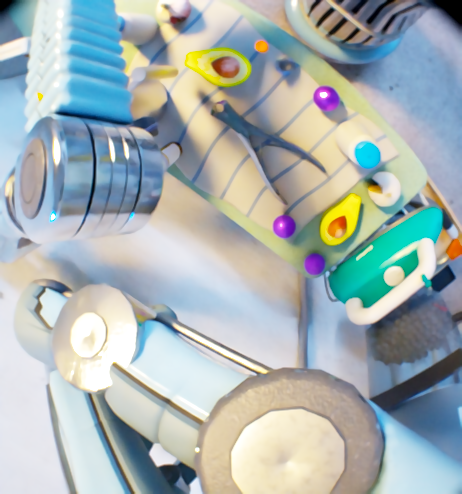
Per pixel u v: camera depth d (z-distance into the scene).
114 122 0.153
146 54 0.412
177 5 0.314
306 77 0.396
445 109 0.970
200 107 0.460
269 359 0.593
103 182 0.127
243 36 0.373
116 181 0.133
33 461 0.239
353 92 0.393
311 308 0.815
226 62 0.369
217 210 0.825
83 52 0.130
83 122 0.122
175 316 0.124
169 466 0.104
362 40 0.604
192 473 0.103
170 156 0.464
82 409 0.052
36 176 0.116
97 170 0.123
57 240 0.133
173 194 0.744
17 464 0.223
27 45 0.261
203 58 0.381
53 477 0.241
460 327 1.623
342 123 0.425
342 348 0.792
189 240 0.672
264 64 0.397
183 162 0.527
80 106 0.129
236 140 0.485
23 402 0.279
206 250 0.687
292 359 0.636
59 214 0.116
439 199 0.847
